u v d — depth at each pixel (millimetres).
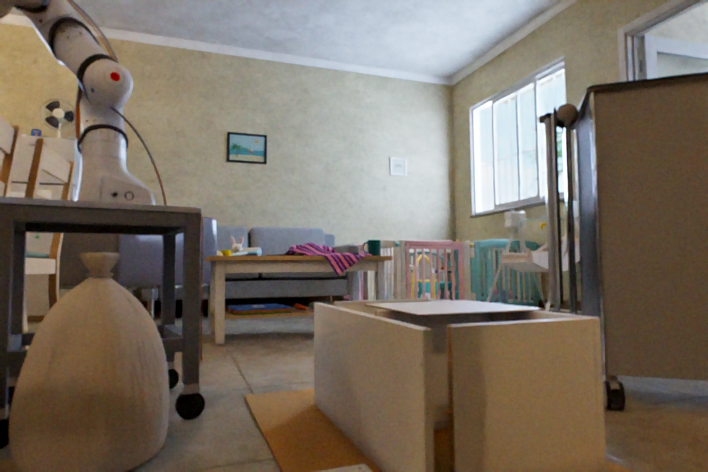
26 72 4209
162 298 1531
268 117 4919
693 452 976
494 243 4066
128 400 882
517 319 1084
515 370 818
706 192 1229
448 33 4556
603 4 3663
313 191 5033
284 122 4973
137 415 893
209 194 4672
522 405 819
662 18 3250
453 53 4983
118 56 4471
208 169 4684
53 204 1089
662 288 1248
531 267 3498
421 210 5454
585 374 869
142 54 4544
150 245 2753
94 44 1275
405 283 3760
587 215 1492
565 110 1487
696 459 940
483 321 1170
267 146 4896
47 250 3660
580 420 859
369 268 2717
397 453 822
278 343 2452
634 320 1264
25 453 844
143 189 1317
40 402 843
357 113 5260
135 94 4500
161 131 4558
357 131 5246
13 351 1041
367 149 5273
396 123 5415
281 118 4965
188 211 1238
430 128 5561
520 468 810
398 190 5371
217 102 4753
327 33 4534
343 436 1073
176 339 1207
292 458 951
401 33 4547
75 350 862
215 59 4773
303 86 5068
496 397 802
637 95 1292
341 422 1107
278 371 1783
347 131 5206
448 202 5581
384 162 5334
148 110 4531
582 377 867
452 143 5650
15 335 1301
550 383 842
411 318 1105
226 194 4727
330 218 5078
